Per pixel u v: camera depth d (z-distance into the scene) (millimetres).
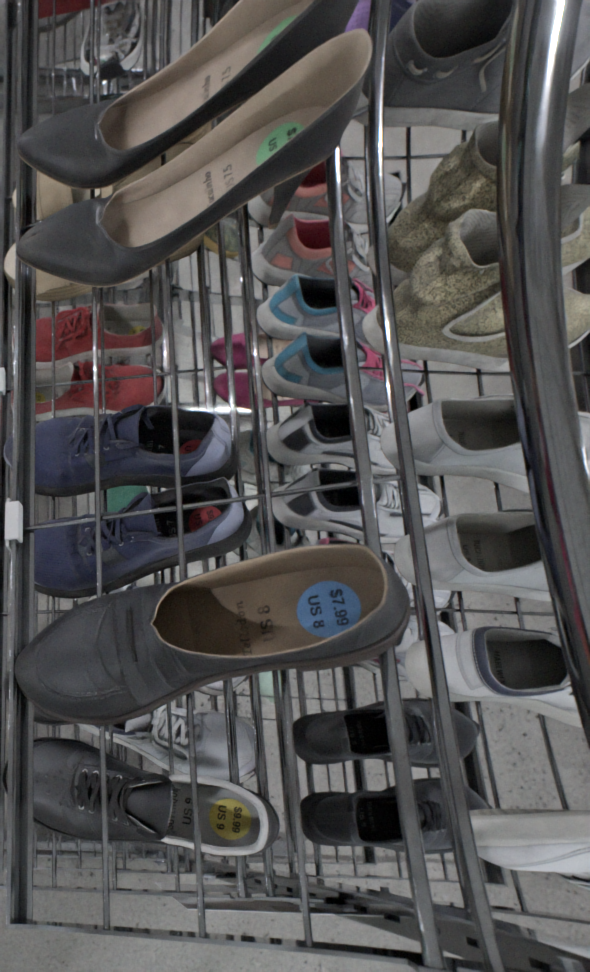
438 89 912
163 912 1925
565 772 2039
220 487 749
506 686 741
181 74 620
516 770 2037
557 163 514
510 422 843
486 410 809
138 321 1208
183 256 900
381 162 552
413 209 825
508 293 506
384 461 1152
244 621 472
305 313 1155
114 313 1198
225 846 691
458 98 928
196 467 777
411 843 417
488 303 782
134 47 1298
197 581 464
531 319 487
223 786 665
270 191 1223
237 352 1540
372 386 1165
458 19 917
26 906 519
